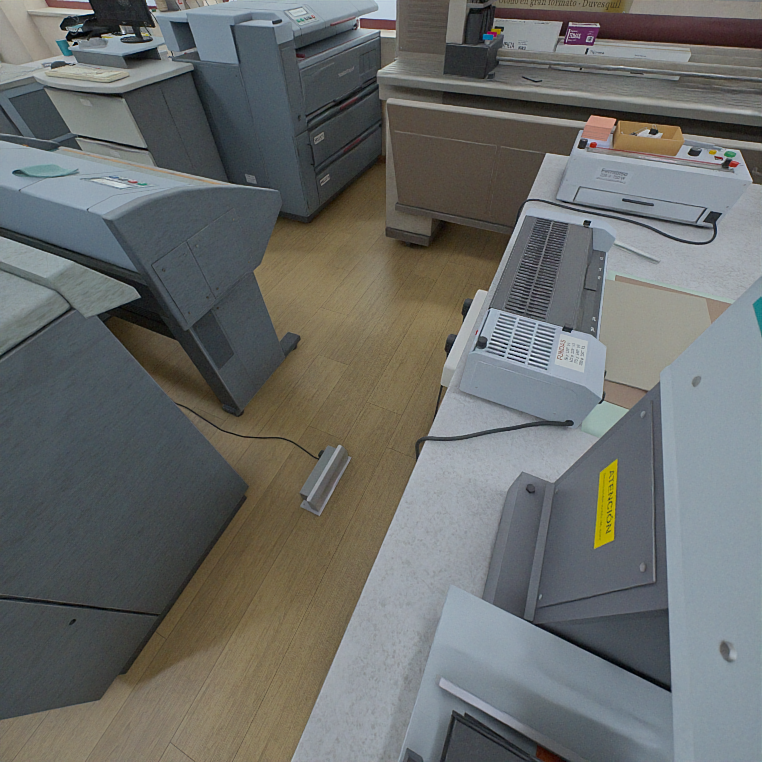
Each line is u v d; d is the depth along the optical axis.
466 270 2.338
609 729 0.285
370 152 3.095
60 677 0.841
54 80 1.866
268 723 1.013
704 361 0.220
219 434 1.596
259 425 1.623
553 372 0.509
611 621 0.237
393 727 0.365
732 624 0.141
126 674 1.083
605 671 0.307
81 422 0.689
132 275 1.028
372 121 2.956
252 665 1.094
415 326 2.015
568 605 0.290
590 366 0.518
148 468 0.880
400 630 0.415
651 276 0.827
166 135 2.092
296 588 1.220
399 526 0.488
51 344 0.599
